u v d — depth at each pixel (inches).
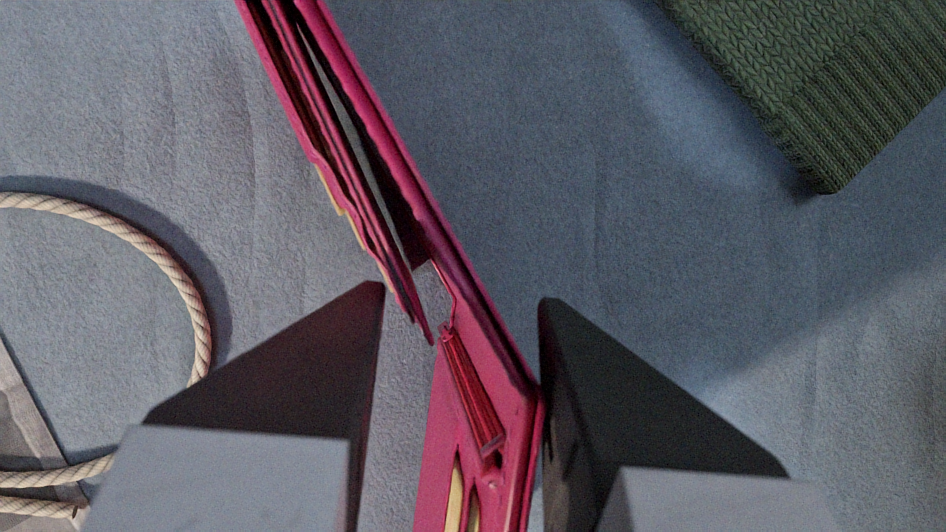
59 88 9.12
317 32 4.59
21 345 9.32
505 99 9.79
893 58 9.85
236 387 3.97
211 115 9.36
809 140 9.81
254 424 3.67
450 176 9.79
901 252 10.67
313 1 4.59
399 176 4.72
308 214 9.61
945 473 11.06
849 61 9.78
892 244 10.64
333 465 3.02
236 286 9.58
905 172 10.57
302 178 9.56
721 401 10.53
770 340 10.54
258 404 3.84
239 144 9.43
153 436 3.03
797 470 10.76
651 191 10.14
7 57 9.02
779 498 3.23
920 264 10.72
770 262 10.44
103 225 9.16
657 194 10.16
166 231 9.42
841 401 10.75
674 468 3.74
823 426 10.75
